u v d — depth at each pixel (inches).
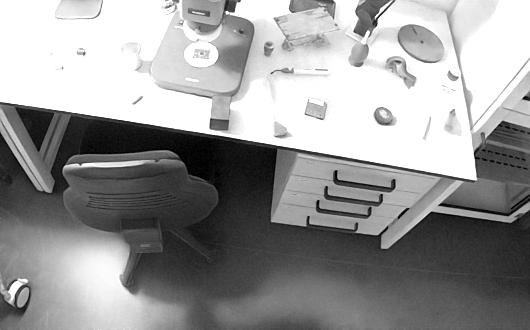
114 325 62.69
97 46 50.24
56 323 61.15
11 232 66.75
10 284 58.98
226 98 46.32
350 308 68.92
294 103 49.69
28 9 52.20
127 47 47.97
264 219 74.50
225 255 70.68
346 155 47.36
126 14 53.29
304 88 50.91
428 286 72.17
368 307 69.31
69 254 66.84
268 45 51.84
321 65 52.99
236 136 46.68
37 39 49.82
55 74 47.59
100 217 45.18
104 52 49.91
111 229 47.59
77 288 64.45
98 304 63.84
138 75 48.86
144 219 45.65
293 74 51.70
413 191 56.71
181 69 48.40
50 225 68.57
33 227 67.88
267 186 77.46
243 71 49.51
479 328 69.20
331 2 58.56
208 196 46.43
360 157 47.48
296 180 57.09
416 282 72.30
